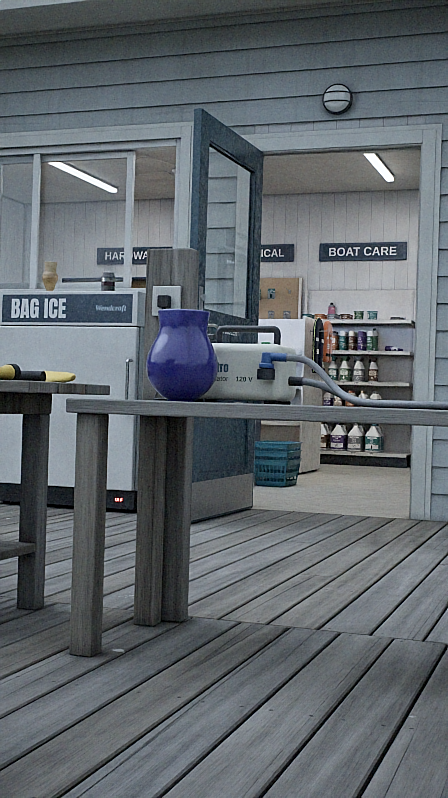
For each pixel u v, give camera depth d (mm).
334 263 11213
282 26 6081
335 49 5974
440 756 1873
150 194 11658
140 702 2148
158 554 2881
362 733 1992
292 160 9807
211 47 6216
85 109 6486
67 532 4778
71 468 5714
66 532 4777
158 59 6340
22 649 2560
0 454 5862
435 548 4627
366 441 10668
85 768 1757
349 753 1876
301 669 2493
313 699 2207
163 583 2936
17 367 2817
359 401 2372
